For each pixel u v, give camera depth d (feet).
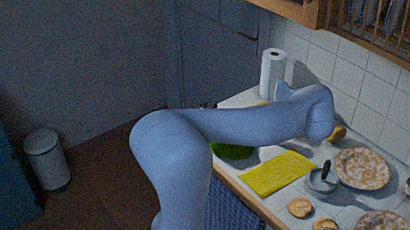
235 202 4.602
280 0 3.921
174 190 1.493
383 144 4.602
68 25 7.145
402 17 3.241
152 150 1.471
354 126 4.950
